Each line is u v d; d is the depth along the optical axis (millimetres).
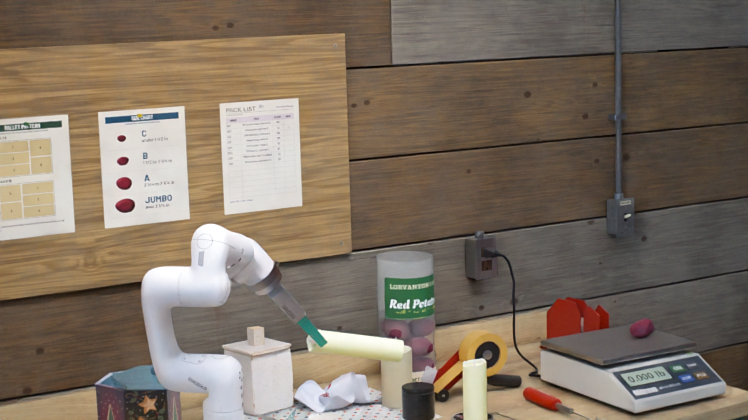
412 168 3751
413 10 3696
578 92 4028
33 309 3230
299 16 3517
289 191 3535
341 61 3574
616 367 3366
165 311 2741
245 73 3433
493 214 3913
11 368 3217
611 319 4194
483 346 3482
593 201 4105
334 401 3381
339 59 3570
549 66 3960
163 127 3333
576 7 3988
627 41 4105
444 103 3783
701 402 3373
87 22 3223
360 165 3663
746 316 4509
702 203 4360
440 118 3781
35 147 3170
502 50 3866
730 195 4408
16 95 3134
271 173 3502
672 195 4272
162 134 3333
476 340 3467
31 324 3232
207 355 2798
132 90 3281
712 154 4345
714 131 4338
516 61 3896
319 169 3576
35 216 3188
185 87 3353
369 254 3707
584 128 4055
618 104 4074
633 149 4166
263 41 3450
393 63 3682
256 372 3349
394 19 3667
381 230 3721
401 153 3727
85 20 3220
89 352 3316
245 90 3439
